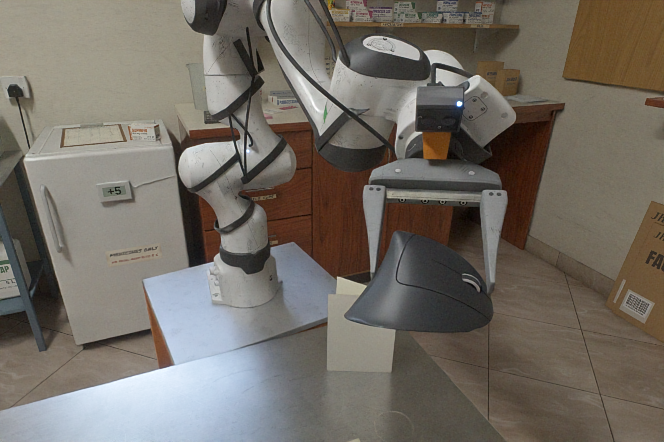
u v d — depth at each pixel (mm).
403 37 2431
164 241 1753
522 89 2566
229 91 868
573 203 2371
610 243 2212
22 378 1685
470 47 2631
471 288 354
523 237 2682
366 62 501
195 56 2049
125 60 1942
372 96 517
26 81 1820
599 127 2172
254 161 930
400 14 2227
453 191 435
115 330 1819
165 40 1974
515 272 2469
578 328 2025
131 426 608
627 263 2090
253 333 967
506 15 2590
